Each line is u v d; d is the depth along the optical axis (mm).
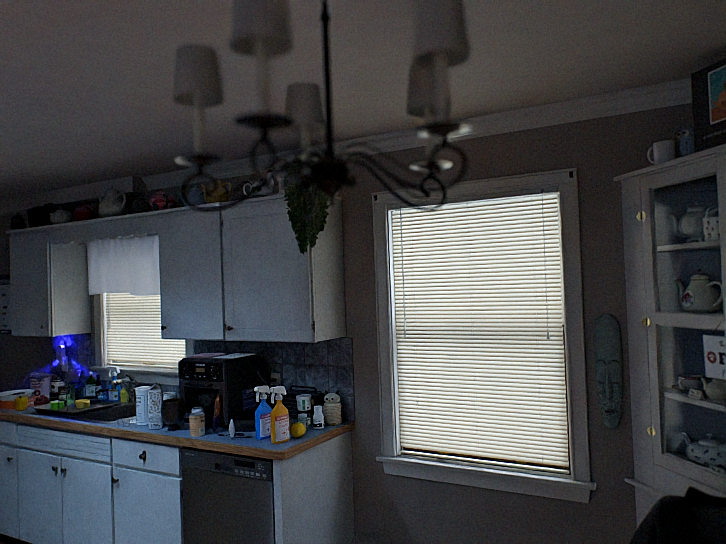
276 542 2776
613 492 2625
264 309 3205
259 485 2824
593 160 2669
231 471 2925
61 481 3610
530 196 2913
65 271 4298
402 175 3151
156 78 2219
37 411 3885
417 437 3126
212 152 3446
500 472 2844
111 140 3094
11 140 3023
